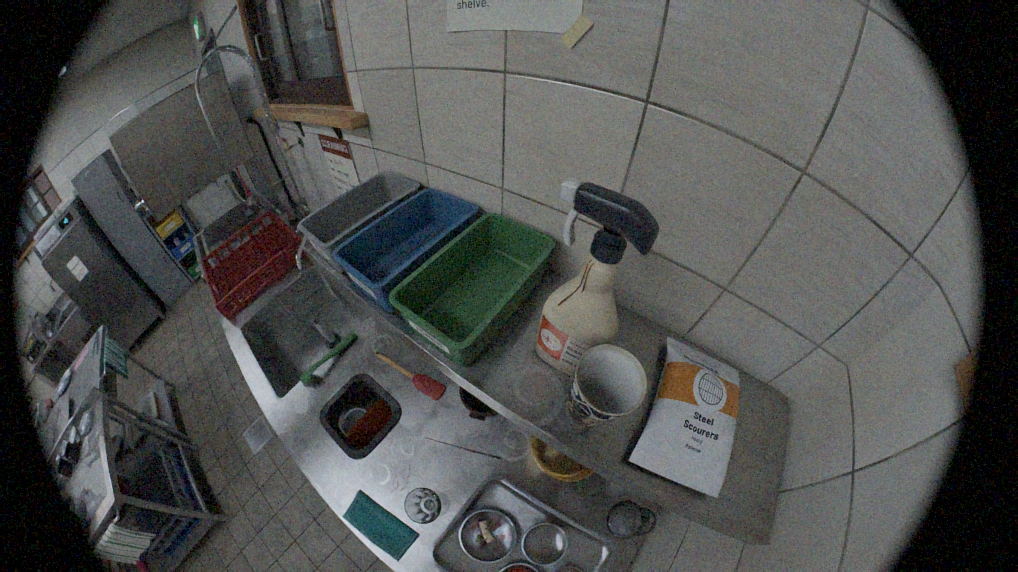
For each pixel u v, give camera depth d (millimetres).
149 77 1024
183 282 1997
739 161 239
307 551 932
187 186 858
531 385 393
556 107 337
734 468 286
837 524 119
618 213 217
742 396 359
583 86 297
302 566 867
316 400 749
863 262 177
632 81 260
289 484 1165
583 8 228
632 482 288
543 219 481
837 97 122
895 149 95
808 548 135
